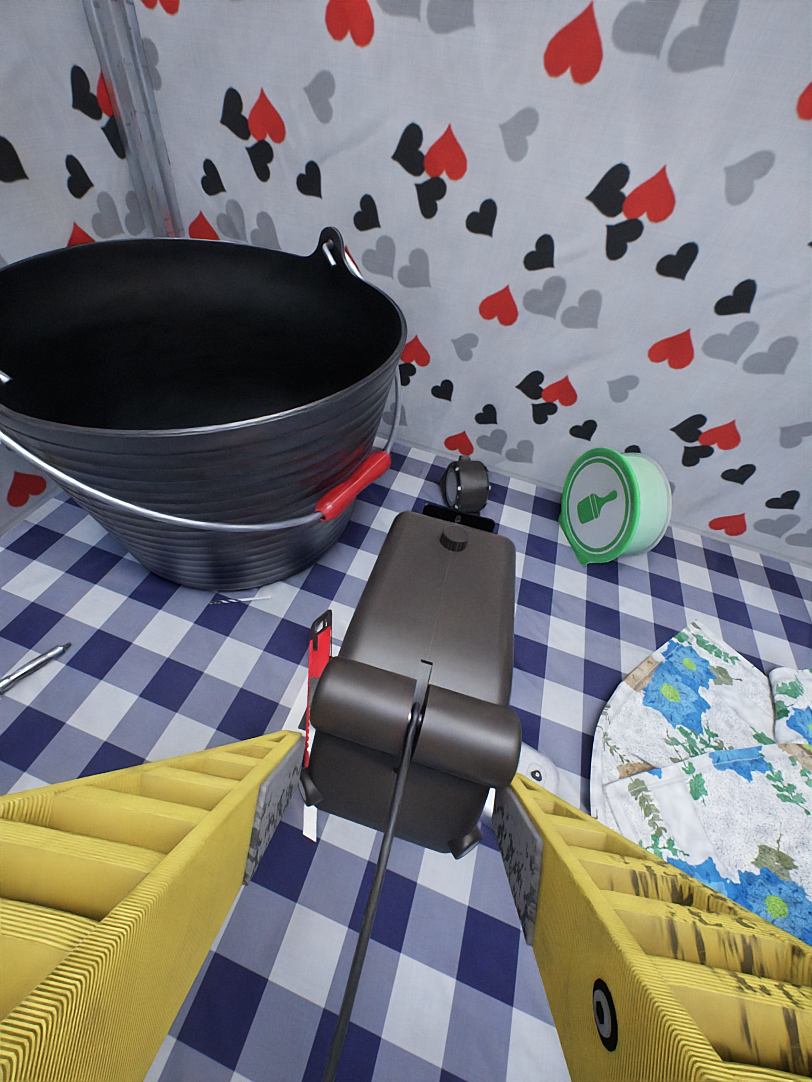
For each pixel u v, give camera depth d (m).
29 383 0.348
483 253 0.412
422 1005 0.254
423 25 0.321
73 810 0.050
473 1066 0.241
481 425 0.546
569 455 0.535
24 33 0.327
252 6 0.344
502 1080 0.239
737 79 0.291
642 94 0.309
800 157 0.306
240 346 0.498
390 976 0.260
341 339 0.459
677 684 0.405
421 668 0.087
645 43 0.293
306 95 0.372
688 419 0.457
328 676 0.076
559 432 0.517
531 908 0.059
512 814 0.073
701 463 0.486
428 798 0.082
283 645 0.392
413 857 0.300
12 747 0.317
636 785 0.335
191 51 0.377
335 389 0.497
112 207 0.435
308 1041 0.240
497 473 0.591
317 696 0.075
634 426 0.482
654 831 0.320
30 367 0.352
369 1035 0.244
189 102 0.404
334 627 0.410
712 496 0.510
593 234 0.374
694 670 0.418
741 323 0.384
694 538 0.548
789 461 0.453
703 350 0.408
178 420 0.515
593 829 0.065
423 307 0.466
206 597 0.416
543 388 0.486
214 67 0.380
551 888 0.056
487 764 0.071
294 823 0.305
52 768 0.311
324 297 0.450
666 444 0.484
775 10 0.267
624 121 0.321
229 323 0.480
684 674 0.413
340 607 0.425
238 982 0.252
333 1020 0.246
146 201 0.457
